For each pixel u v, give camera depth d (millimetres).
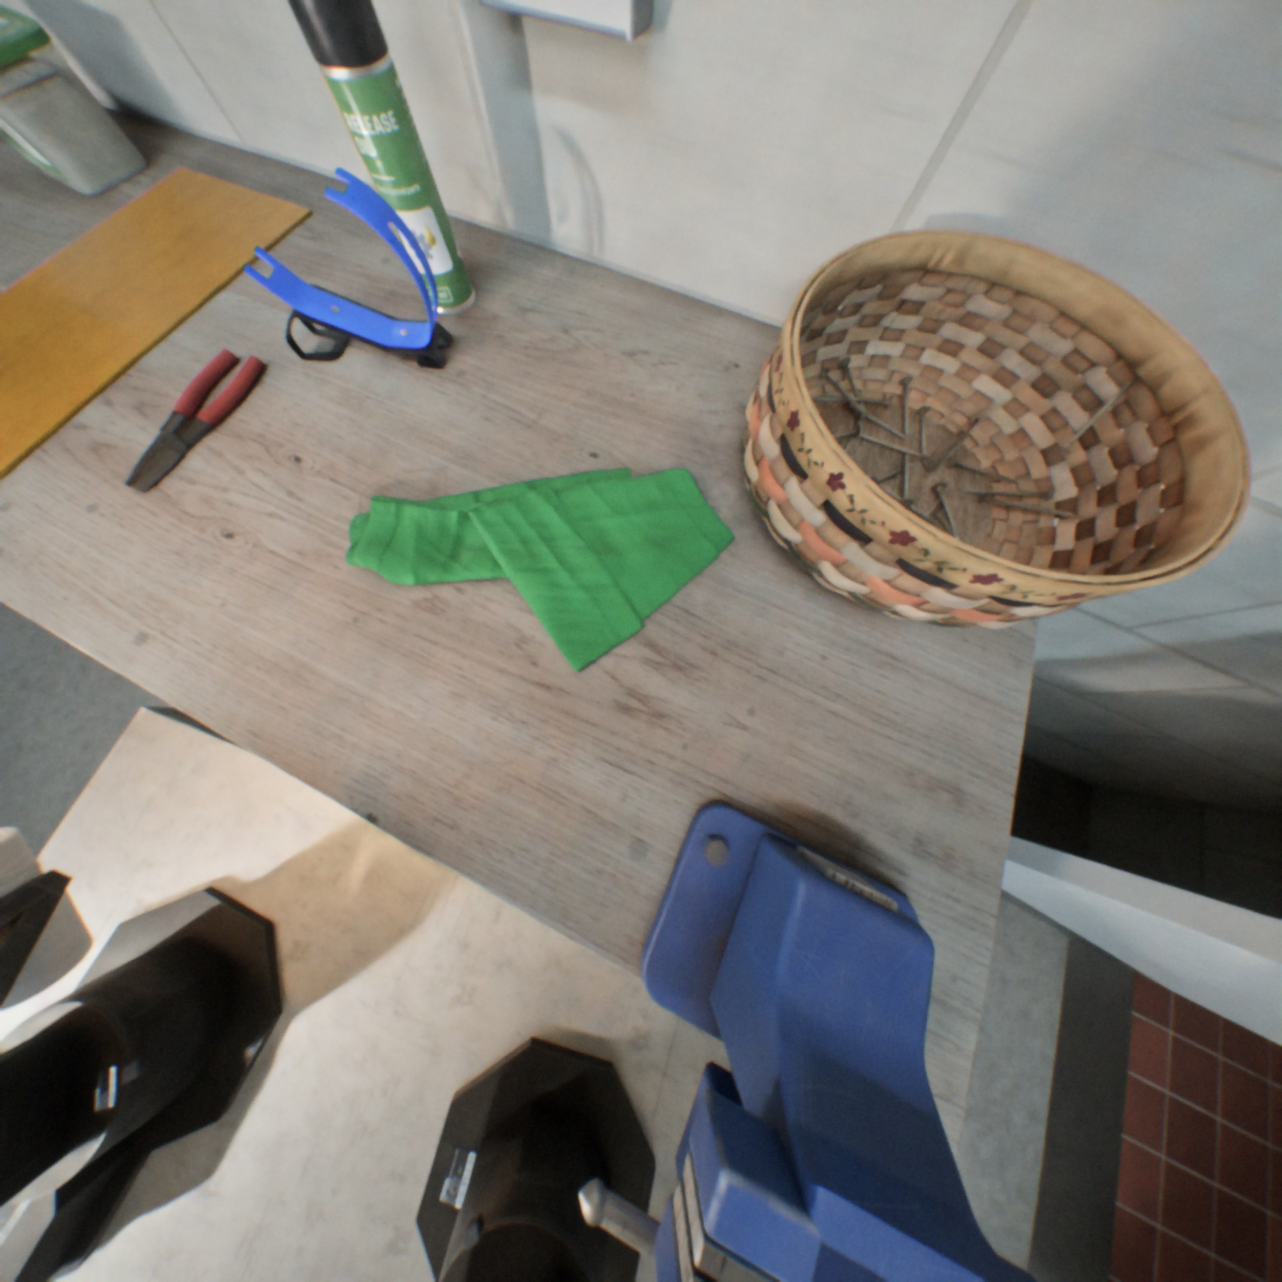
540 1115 293
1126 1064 894
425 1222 281
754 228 323
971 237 241
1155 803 947
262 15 337
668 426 342
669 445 336
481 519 289
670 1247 112
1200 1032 914
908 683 275
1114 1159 840
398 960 338
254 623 281
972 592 194
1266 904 729
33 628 1188
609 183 341
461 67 312
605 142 316
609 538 298
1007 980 946
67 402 338
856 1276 100
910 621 289
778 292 358
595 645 274
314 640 278
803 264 331
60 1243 261
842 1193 106
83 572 292
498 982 334
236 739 257
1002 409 307
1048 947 968
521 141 341
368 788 249
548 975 336
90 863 356
